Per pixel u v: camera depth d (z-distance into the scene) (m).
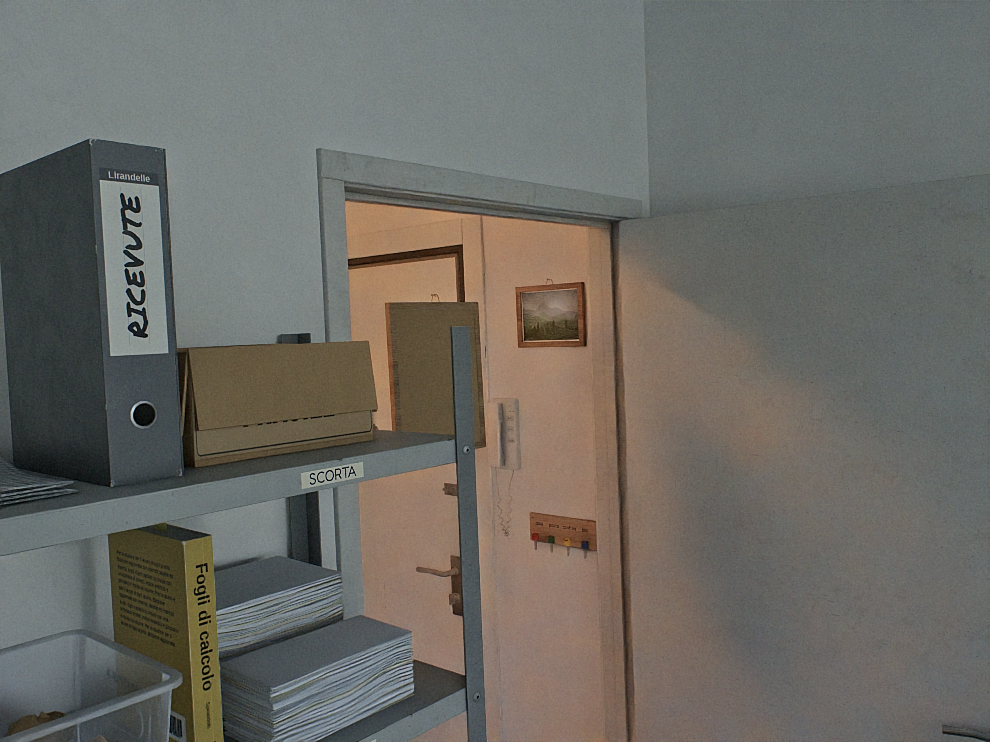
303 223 1.445
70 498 0.816
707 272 2.016
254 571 1.265
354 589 1.511
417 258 2.877
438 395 1.855
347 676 1.069
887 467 1.790
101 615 1.191
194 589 0.976
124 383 0.880
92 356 0.880
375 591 3.131
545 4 1.942
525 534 2.636
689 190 2.201
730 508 2.016
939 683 1.752
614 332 2.235
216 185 1.323
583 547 2.459
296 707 1.008
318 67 1.468
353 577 1.509
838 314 1.833
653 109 2.255
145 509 0.827
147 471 0.898
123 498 0.811
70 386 0.919
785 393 1.916
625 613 2.272
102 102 1.191
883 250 1.768
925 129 1.830
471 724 1.169
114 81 1.204
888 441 1.785
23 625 1.115
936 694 1.757
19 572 1.112
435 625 2.933
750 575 1.995
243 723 1.029
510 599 2.694
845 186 1.946
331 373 1.111
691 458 2.072
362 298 3.078
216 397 0.991
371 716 1.090
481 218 2.666
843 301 1.825
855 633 1.852
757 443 1.965
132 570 1.053
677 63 2.201
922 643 1.768
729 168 2.126
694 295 2.040
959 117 1.786
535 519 2.586
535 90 1.915
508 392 2.646
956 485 1.709
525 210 1.920
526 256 2.566
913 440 1.754
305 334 1.404
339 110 1.502
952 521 1.718
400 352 1.774
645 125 2.265
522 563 2.652
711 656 2.071
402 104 1.614
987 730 1.701
